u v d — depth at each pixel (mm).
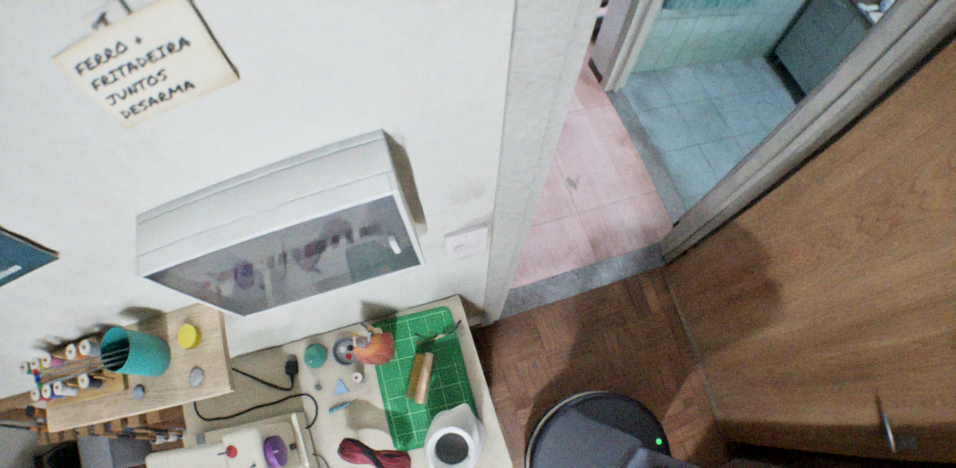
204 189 380
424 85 362
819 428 1064
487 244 842
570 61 387
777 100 2361
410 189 537
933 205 595
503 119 446
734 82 2390
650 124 2245
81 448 1313
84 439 1328
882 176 713
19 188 254
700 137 2228
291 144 375
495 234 773
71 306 483
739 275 1373
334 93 333
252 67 274
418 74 346
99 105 235
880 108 666
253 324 859
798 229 1038
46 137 230
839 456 1095
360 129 391
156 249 360
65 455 1339
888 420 746
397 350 1100
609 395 1540
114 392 575
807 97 1018
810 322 1060
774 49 2427
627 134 2217
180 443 1602
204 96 278
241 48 254
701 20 2010
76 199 306
